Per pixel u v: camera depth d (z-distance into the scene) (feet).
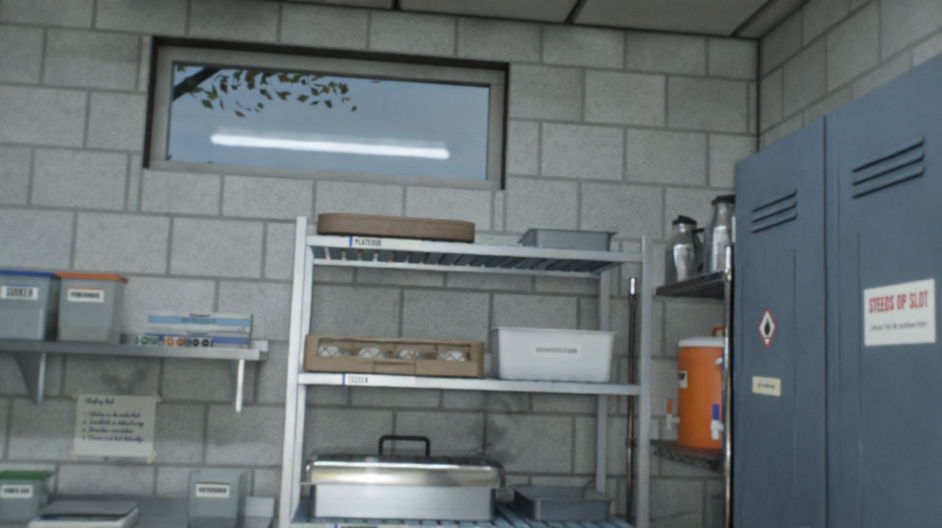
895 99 5.468
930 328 5.022
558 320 10.562
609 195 10.790
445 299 10.437
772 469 6.816
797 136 6.687
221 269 10.176
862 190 5.758
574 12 10.703
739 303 7.555
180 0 10.435
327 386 10.180
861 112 5.837
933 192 5.059
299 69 10.847
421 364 8.635
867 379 5.616
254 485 9.976
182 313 9.710
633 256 9.008
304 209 10.353
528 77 10.825
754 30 10.939
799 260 6.561
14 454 9.721
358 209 10.426
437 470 8.752
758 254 7.241
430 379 8.650
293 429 8.451
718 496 8.392
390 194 10.490
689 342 9.455
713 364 9.252
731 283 7.773
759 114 11.104
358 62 10.936
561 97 10.849
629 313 10.507
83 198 10.079
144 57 10.323
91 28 10.291
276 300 10.214
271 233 10.281
